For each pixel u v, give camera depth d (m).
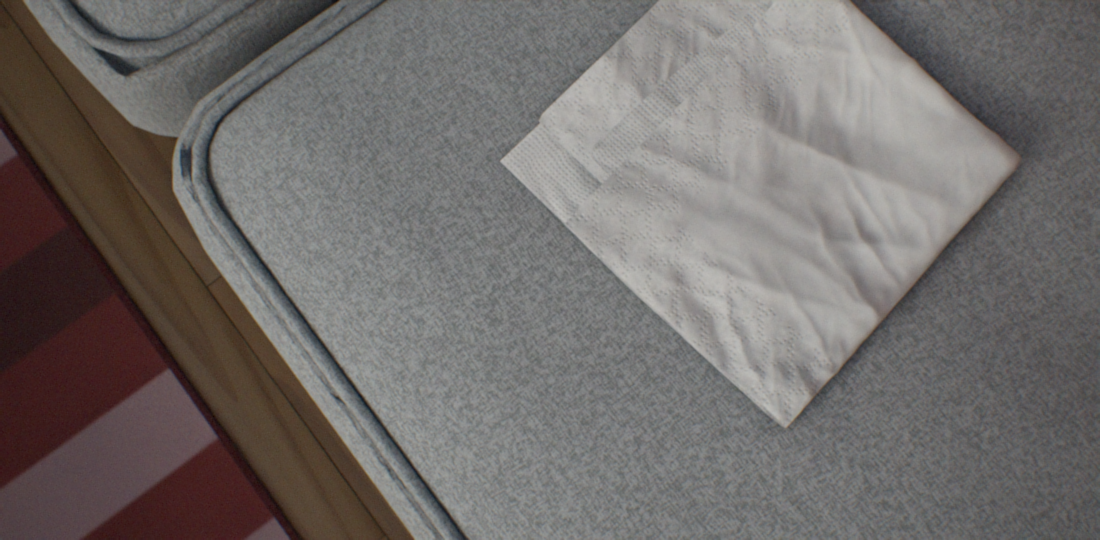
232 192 0.494
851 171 0.480
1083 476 0.454
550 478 0.459
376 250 0.476
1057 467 0.454
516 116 0.484
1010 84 0.490
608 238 0.473
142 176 0.922
